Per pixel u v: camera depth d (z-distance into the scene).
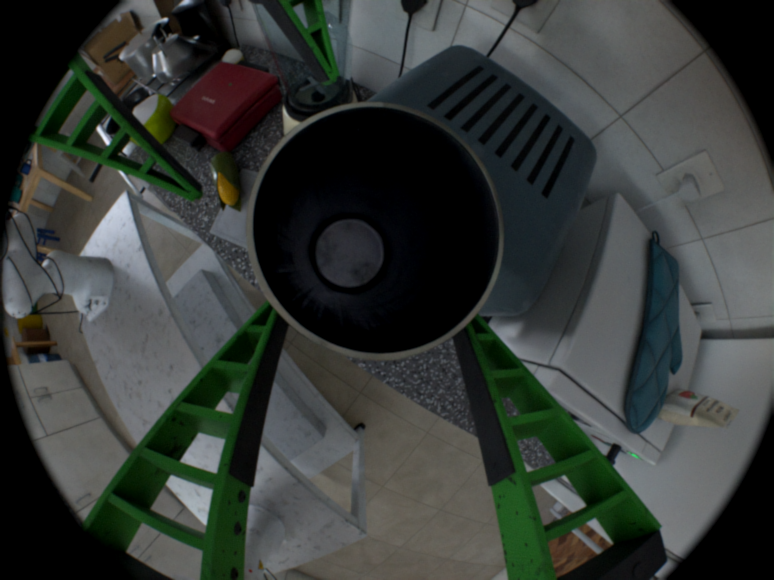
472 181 0.086
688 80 0.107
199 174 0.473
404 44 0.350
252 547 0.327
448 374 0.496
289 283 0.086
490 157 0.216
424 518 1.259
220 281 1.073
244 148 0.493
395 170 0.109
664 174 0.250
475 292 0.085
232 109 0.406
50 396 0.528
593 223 0.333
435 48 0.352
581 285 0.295
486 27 0.261
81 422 0.704
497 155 0.217
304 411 1.005
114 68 0.488
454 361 0.500
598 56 0.192
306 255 0.145
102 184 1.174
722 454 0.149
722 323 0.299
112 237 0.477
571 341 0.259
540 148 0.227
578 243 0.351
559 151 0.231
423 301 0.107
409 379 0.487
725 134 0.106
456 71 0.227
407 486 1.277
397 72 0.456
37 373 0.499
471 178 0.086
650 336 0.251
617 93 0.220
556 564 1.292
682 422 0.210
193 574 0.516
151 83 0.501
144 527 0.558
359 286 0.176
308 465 1.031
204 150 0.480
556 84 0.285
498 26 0.248
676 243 0.325
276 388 0.966
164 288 0.522
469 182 0.088
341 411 1.289
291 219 0.102
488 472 0.055
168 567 0.436
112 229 0.479
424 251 0.130
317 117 0.064
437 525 1.260
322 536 0.473
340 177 0.113
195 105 0.396
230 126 0.422
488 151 0.217
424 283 0.119
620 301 0.274
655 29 0.089
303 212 0.115
